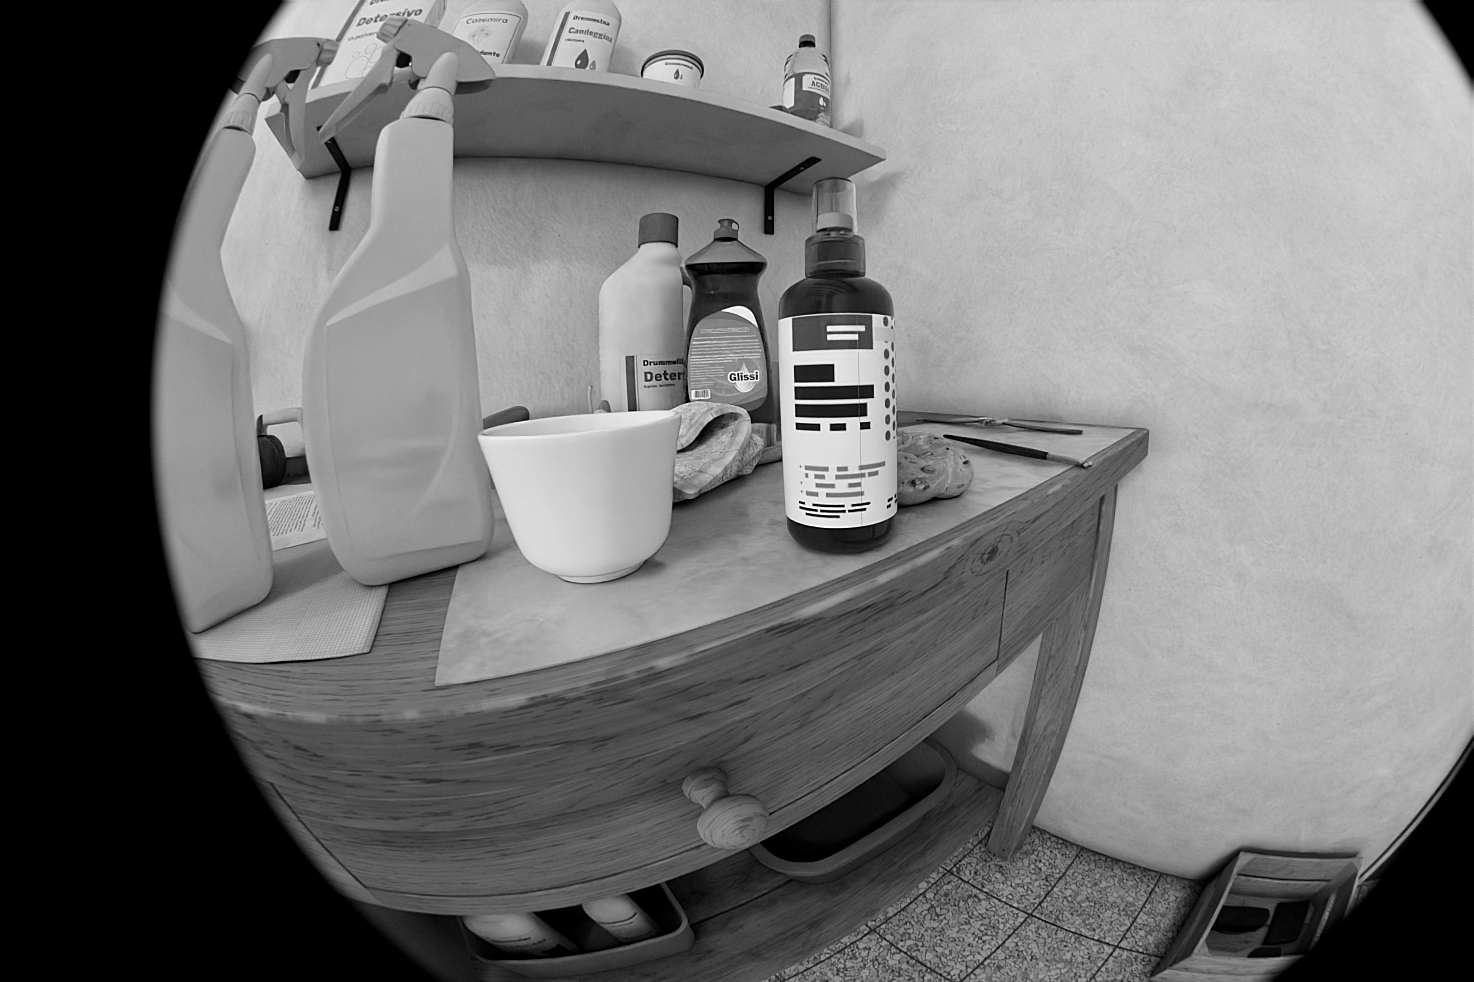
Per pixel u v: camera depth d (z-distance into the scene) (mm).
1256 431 375
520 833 83
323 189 229
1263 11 207
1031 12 485
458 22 247
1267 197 318
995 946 313
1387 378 225
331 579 84
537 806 92
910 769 619
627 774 121
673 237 543
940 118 666
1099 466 321
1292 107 246
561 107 388
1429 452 171
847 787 204
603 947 194
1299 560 322
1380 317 224
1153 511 485
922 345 762
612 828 111
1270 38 223
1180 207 411
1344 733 194
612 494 130
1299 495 329
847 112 837
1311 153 250
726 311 502
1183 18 311
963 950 317
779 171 710
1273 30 212
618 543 135
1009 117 570
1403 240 171
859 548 173
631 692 95
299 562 80
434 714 56
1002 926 357
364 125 206
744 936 291
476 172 430
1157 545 480
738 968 226
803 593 146
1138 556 501
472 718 63
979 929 361
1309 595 304
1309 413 318
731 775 153
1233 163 340
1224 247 378
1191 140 375
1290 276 317
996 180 610
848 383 164
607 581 144
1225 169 351
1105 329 518
